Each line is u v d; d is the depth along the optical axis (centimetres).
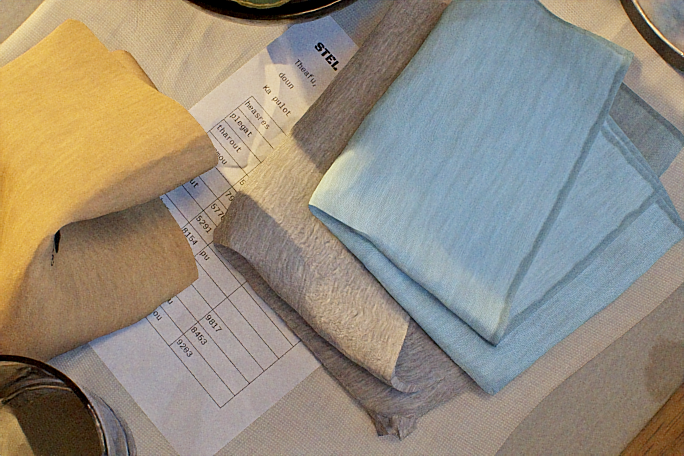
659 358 54.6
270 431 54.2
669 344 54.7
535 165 53.3
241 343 54.9
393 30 55.8
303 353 54.8
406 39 55.5
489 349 52.4
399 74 54.6
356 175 51.7
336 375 53.7
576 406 54.3
